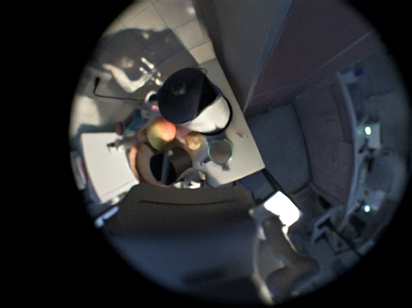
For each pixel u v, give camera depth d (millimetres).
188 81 120
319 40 74
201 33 184
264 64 133
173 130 288
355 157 452
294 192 1382
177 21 105
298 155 1341
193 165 347
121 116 254
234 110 347
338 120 581
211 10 116
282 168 1332
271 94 366
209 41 228
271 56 113
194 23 137
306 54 117
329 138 760
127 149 296
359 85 404
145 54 137
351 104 407
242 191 146
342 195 628
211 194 121
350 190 502
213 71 332
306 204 1151
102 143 145
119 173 202
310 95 809
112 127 241
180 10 77
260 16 52
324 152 892
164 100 119
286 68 166
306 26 51
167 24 97
